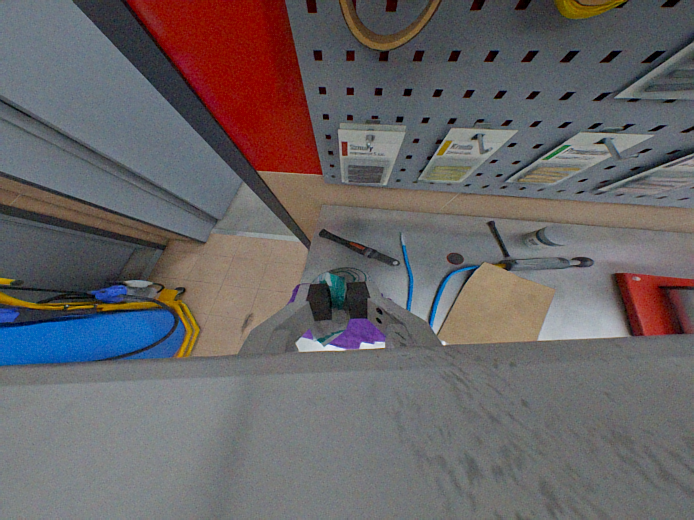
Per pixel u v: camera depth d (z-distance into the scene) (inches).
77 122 29.76
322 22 7.19
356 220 22.60
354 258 20.89
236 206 66.42
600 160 11.42
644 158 11.35
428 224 21.93
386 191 19.05
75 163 31.49
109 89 32.27
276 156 15.76
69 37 27.29
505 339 17.16
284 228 62.26
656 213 17.34
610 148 9.68
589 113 9.24
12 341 24.85
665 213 17.18
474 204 19.50
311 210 25.98
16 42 23.67
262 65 9.24
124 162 36.36
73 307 32.17
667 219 18.07
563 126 10.45
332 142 12.99
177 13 7.74
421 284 19.50
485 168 13.70
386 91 9.34
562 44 7.01
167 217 48.01
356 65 8.42
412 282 19.25
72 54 27.87
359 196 20.67
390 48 6.59
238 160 16.53
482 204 19.32
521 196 16.50
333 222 22.66
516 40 7.05
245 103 11.34
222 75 9.92
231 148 15.10
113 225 48.00
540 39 6.95
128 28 8.24
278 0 7.05
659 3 5.88
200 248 61.15
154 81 10.44
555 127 10.12
